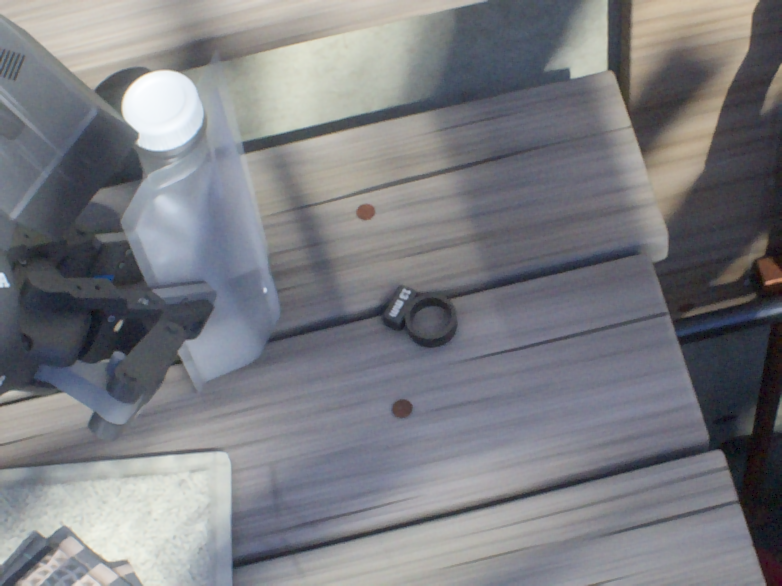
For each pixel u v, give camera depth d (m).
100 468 0.781
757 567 0.759
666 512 0.772
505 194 0.847
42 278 0.652
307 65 0.871
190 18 0.737
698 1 0.872
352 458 0.788
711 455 0.783
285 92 0.885
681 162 0.992
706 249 1.080
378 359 0.809
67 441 0.795
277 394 0.803
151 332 0.679
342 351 0.812
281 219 0.844
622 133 0.860
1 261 0.617
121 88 0.850
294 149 0.862
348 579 0.762
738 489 1.464
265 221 0.844
